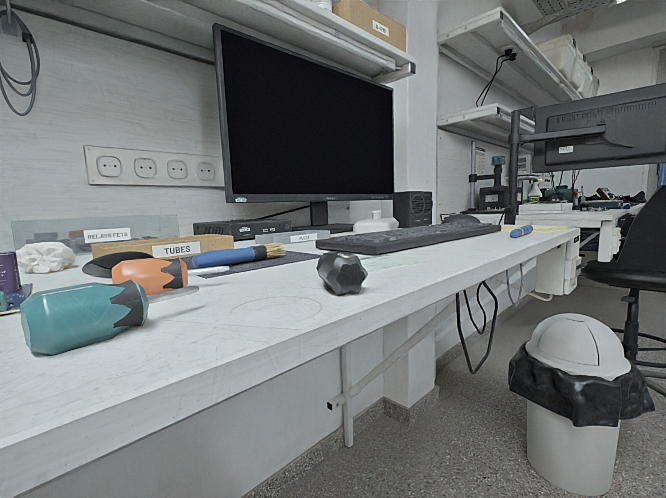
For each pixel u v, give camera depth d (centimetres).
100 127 71.3
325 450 136.7
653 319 279.2
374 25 90.7
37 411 12.1
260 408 114.0
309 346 19.7
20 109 62.4
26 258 40.2
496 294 162.8
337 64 99.5
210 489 102.8
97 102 70.6
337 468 132.5
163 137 80.2
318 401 133.8
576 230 76.8
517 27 162.4
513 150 149.7
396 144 143.4
